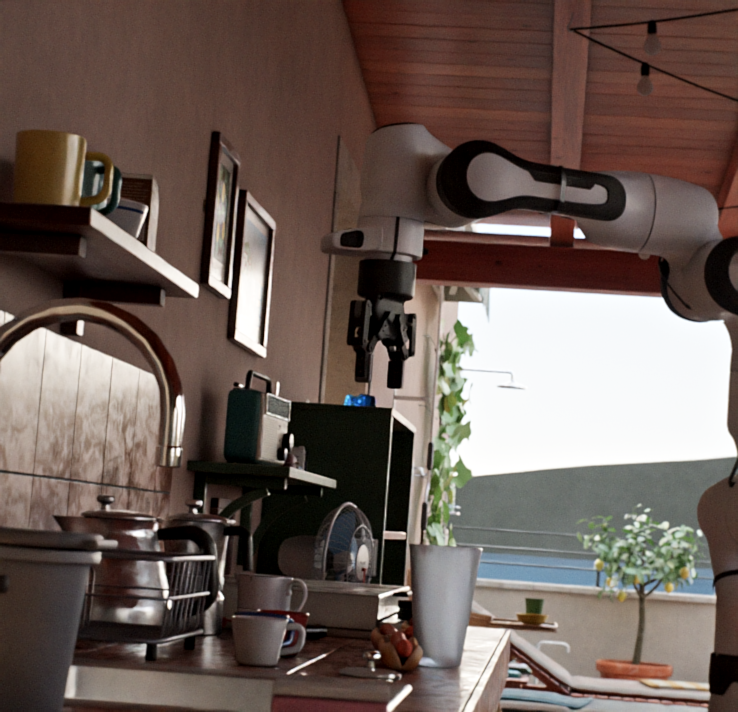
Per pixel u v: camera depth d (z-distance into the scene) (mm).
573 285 7773
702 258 2635
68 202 2272
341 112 5821
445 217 2558
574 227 7557
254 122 4275
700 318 2698
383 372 7711
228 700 2003
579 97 5975
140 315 3255
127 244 2373
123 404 3129
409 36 5905
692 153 6878
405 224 2529
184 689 2008
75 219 2188
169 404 1836
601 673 11838
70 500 2827
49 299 2679
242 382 4333
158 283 2685
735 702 2612
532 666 9642
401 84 6366
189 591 2269
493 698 2570
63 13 2662
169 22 3340
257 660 2158
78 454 2858
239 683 2005
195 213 3673
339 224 6664
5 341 1857
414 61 6130
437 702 1868
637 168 7117
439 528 9671
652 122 6561
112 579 2469
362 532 4420
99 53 2872
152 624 2483
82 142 2289
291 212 4920
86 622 2386
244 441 3813
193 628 2344
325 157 5517
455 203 2485
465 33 5840
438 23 5776
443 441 10165
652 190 2620
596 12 5585
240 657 2164
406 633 2402
